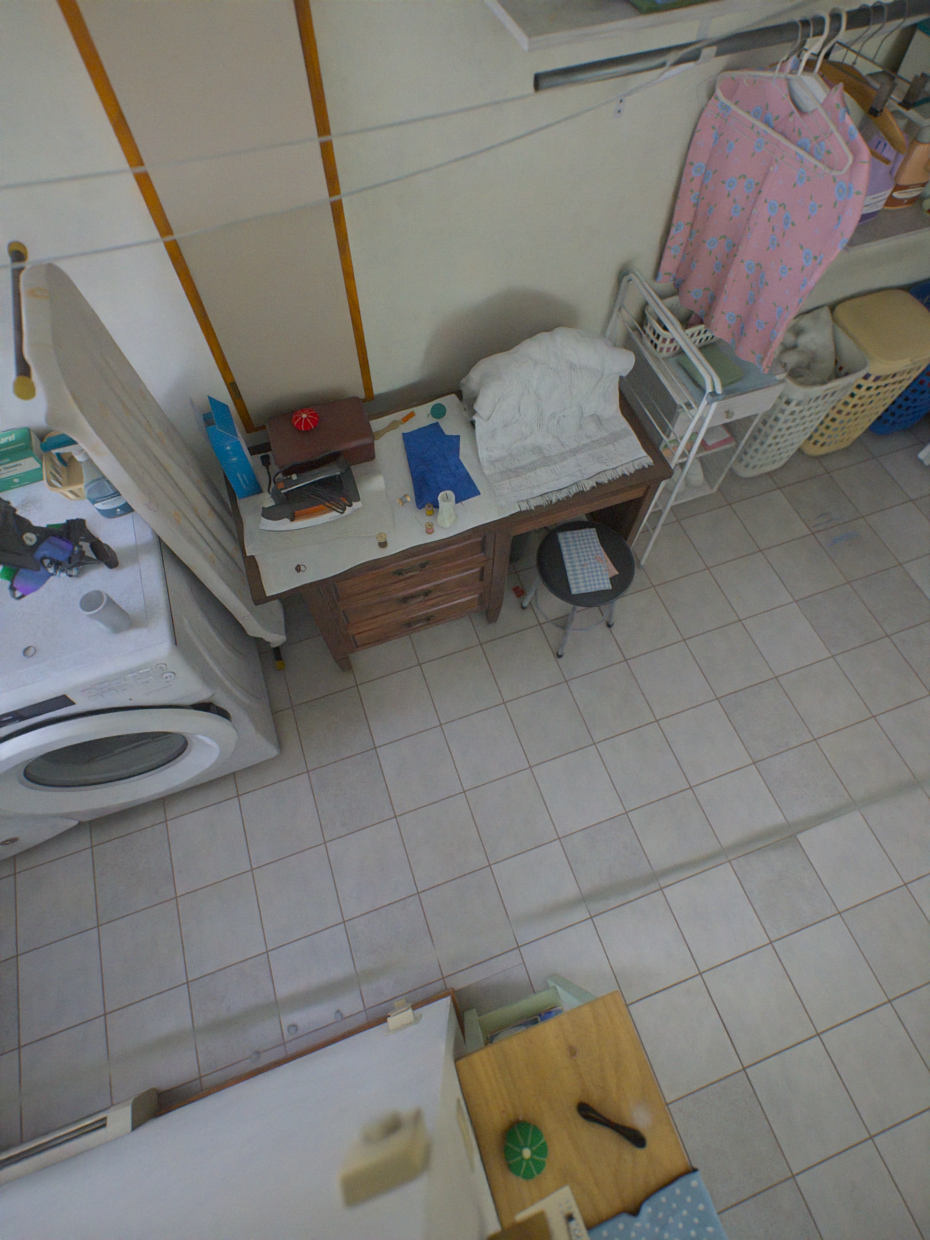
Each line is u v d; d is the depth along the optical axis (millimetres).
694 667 2379
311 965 1948
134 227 1402
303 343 1766
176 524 1511
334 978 1931
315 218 1484
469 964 1943
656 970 1928
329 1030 1870
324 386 1921
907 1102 1772
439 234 1663
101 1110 1720
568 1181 1100
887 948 1946
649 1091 1156
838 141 1332
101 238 1399
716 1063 1820
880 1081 1795
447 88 1377
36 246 1369
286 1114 1074
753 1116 1763
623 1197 1089
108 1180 1114
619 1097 1152
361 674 2386
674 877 2047
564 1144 1123
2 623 1433
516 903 2019
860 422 2657
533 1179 1101
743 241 1677
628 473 1859
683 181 1739
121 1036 1871
